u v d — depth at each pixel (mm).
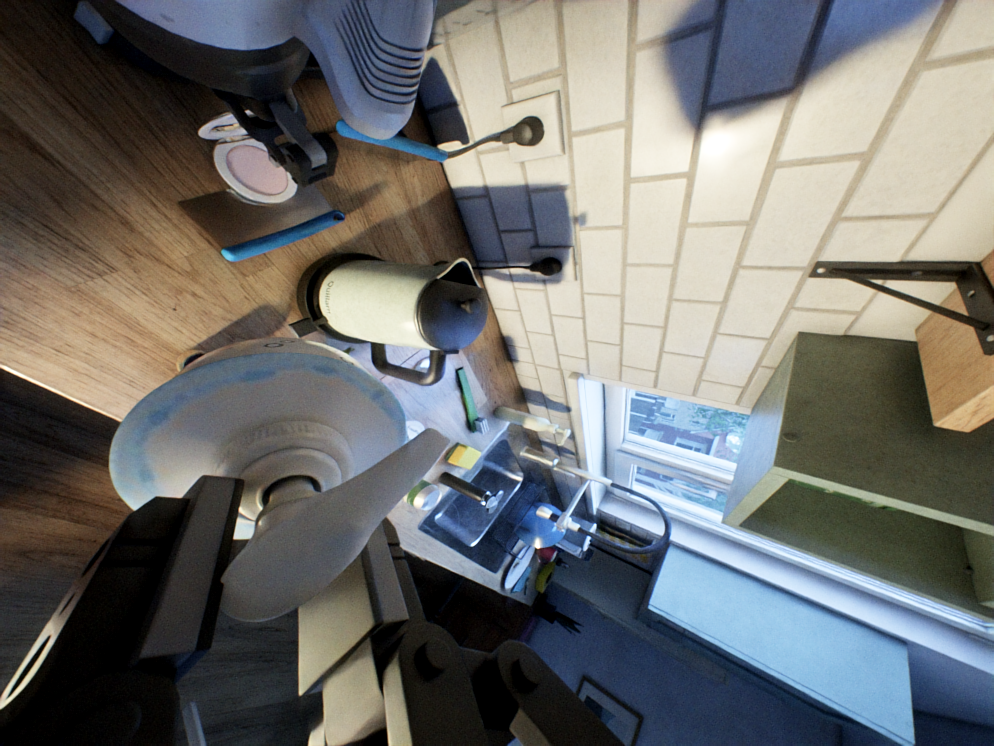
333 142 181
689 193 425
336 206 456
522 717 52
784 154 353
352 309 410
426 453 62
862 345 445
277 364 100
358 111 126
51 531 984
